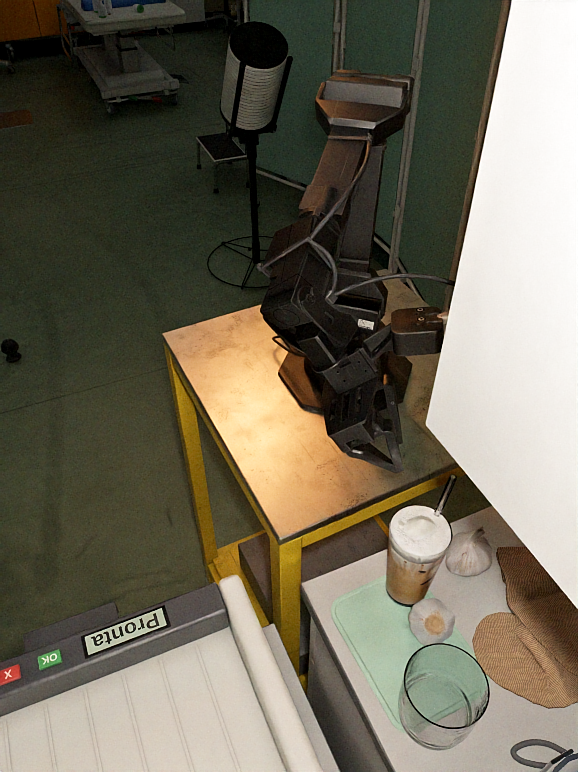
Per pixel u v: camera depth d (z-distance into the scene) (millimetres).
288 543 780
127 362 2442
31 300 2770
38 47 6199
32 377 2378
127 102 4821
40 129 4400
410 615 674
